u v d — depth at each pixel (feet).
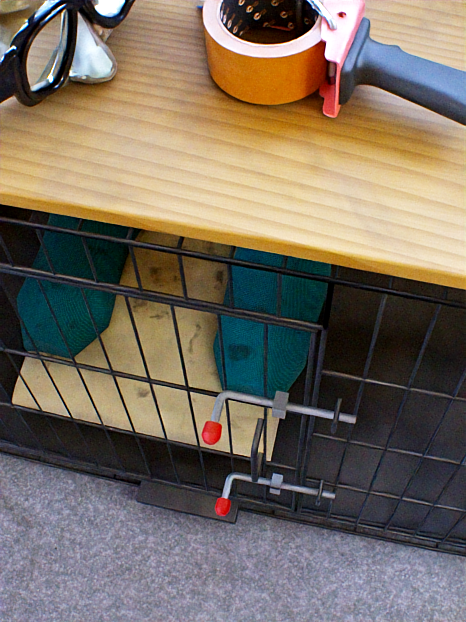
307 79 2.043
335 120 2.085
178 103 2.122
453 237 1.916
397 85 1.970
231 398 2.562
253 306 3.726
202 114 2.103
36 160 2.047
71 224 3.955
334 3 2.000
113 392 3.782
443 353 4.131
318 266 3.878
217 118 2.095
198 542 3.761
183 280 2.100
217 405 2.539
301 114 2.096
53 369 3.839
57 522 3.813
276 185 1.994
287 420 3.985
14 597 3.652
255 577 3.682
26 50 1.856
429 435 3.933
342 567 3.694
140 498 3.743
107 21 2.092
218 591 3.656
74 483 3.901
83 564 3.721
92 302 3.821
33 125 2.101
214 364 3.817
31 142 2.075
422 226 1.932
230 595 3.647
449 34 2.227
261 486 3.837
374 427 3.959
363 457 3.891
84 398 3.788
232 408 3.726
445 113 1.948
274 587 3.659
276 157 2.033
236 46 1.967
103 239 2.011
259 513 3.804
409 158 2.025
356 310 4.253
